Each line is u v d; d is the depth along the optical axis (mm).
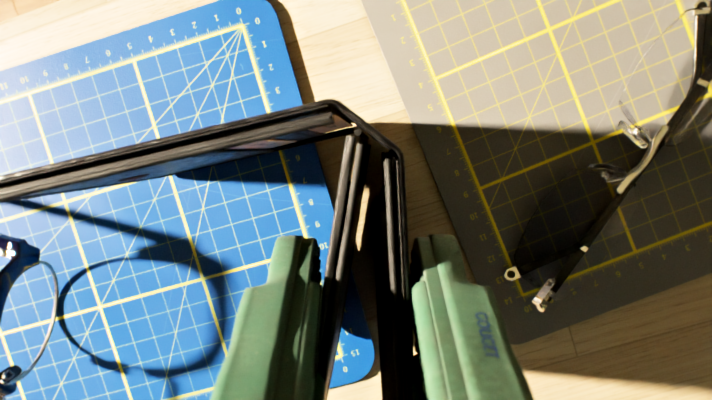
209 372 234
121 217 229
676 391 224
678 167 212
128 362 236
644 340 223
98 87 224
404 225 116
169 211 227
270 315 104
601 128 213
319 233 224
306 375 92
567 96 212
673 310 221
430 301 108
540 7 209
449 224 223
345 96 221
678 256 216
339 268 118
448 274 116
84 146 227
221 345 232
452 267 119
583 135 213
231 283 229
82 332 236
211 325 231
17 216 232
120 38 221
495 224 219
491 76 213
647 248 216
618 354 224
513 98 214
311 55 220
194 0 221
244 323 102
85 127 226
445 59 214
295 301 109
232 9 217
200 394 235
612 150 213
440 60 214
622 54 209
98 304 234
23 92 226
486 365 91
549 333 222
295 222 224
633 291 218
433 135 217
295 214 224
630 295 219
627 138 212
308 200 223
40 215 231
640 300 222
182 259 229
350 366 229
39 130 227
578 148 214
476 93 214
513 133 215
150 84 222
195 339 233
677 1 206
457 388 87
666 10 206
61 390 239
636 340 223
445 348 96
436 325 102
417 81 215
